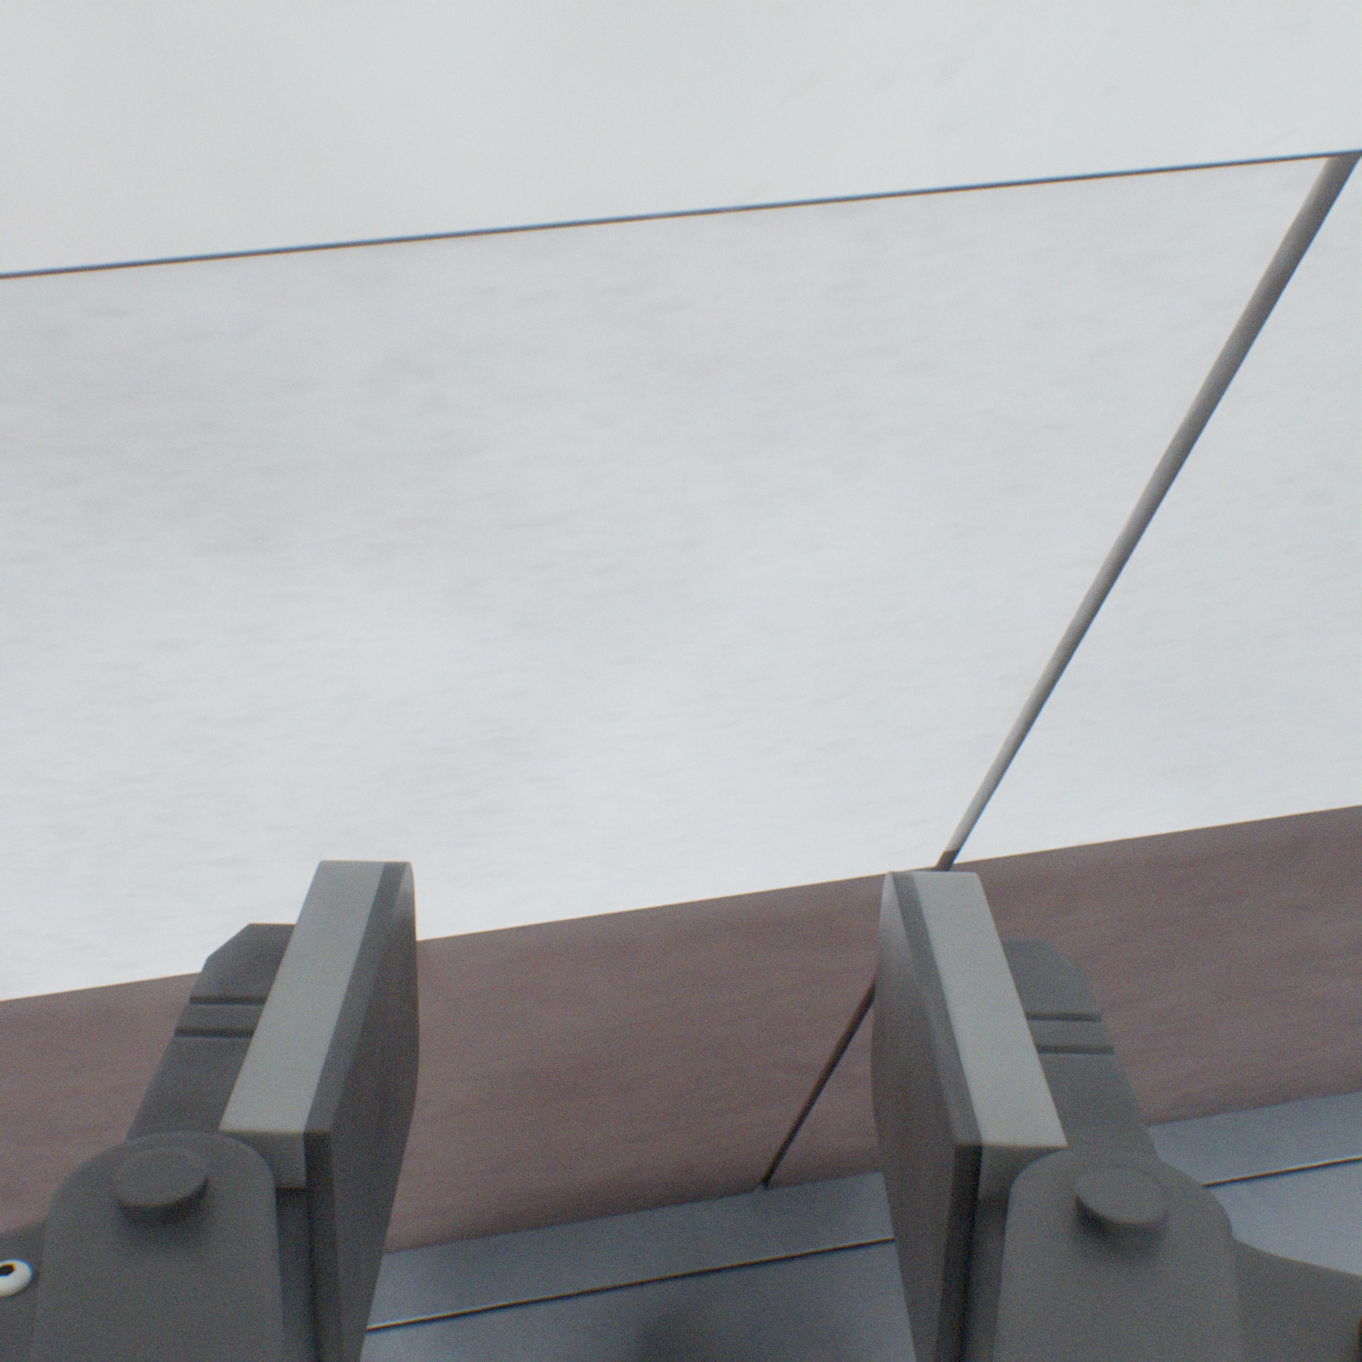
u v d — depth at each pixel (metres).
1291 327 0.169
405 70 0.119
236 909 0.256
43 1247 0.096
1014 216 0.148
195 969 0.275
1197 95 0.134
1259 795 0.289
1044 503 0.191
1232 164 0.142
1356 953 0.396
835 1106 0.444
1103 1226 0.098
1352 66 0.134
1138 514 0.202
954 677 0.227
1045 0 0.123
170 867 0.238
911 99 0.129
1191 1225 0.100
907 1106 0.128
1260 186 0.150
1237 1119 0.552
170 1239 0.097
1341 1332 0.099
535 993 0.317
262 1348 0.090
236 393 0.151
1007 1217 0.100
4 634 0.179
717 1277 0.521
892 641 0.215
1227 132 0.139
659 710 0.221
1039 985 0.132
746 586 0.196
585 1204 0.502
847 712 0.231
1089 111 0.134
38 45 0.112
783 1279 0.522
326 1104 0.110
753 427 0.169
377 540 0.175
